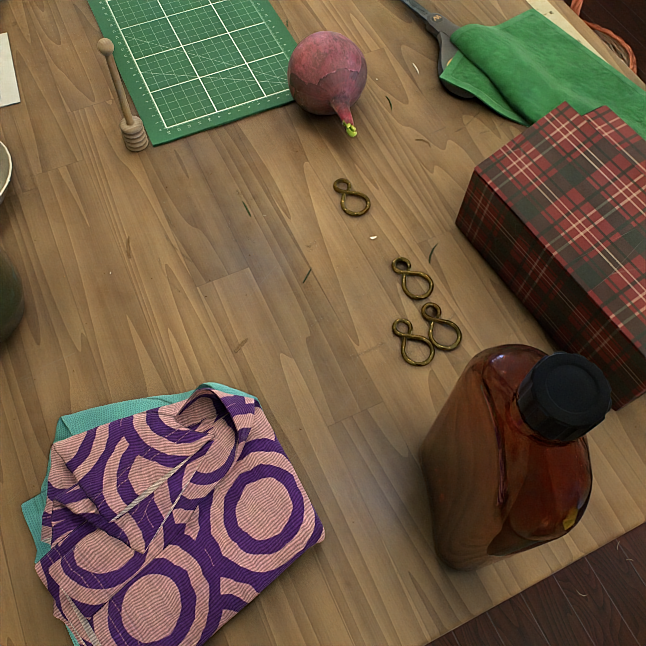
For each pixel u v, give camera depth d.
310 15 0.652
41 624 0.383
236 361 0.468
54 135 0.567
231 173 0.551
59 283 0.495
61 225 0.521
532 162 0.453
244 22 0.640
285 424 0.446
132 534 0.382
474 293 0.500
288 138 0.571
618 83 0.611
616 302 0.411
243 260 0.509
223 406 0.428
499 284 0.504
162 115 0.577
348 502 0.422
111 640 0.366
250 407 0.412
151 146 0.563
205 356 0.469
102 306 0.487
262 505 0.396
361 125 0.581
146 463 0.395
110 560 0.379
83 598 0.372
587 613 1.213
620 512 0.422
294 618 0.388
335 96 0.536
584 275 0.422
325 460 0.435
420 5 0.651
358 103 0.594
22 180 0.542
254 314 0.486
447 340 0.480
